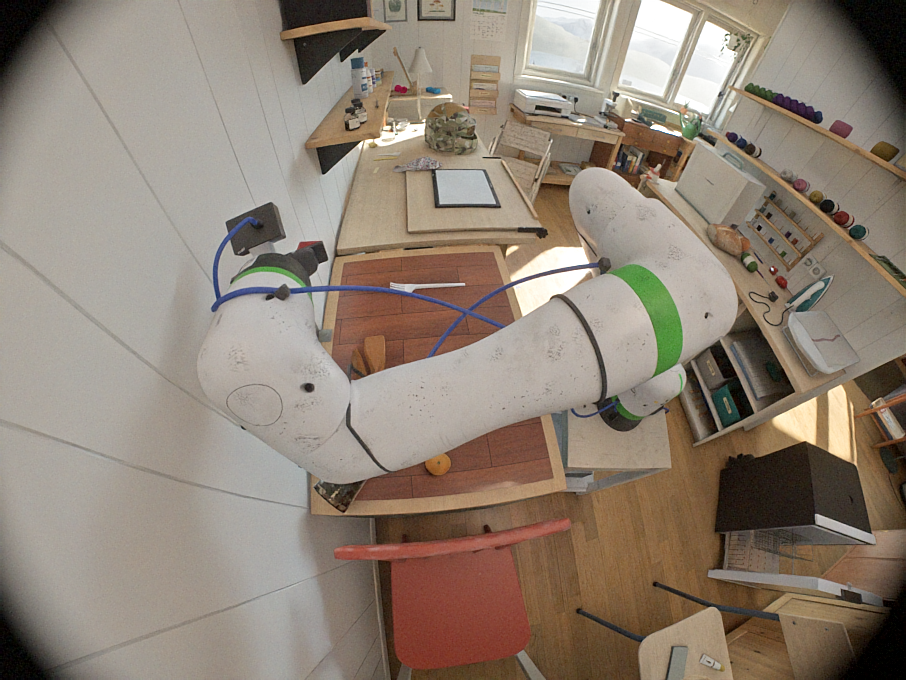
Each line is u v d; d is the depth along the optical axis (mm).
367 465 265
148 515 175
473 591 659
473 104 2190
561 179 2460
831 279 705
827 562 776
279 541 407
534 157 2709
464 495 581
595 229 348
